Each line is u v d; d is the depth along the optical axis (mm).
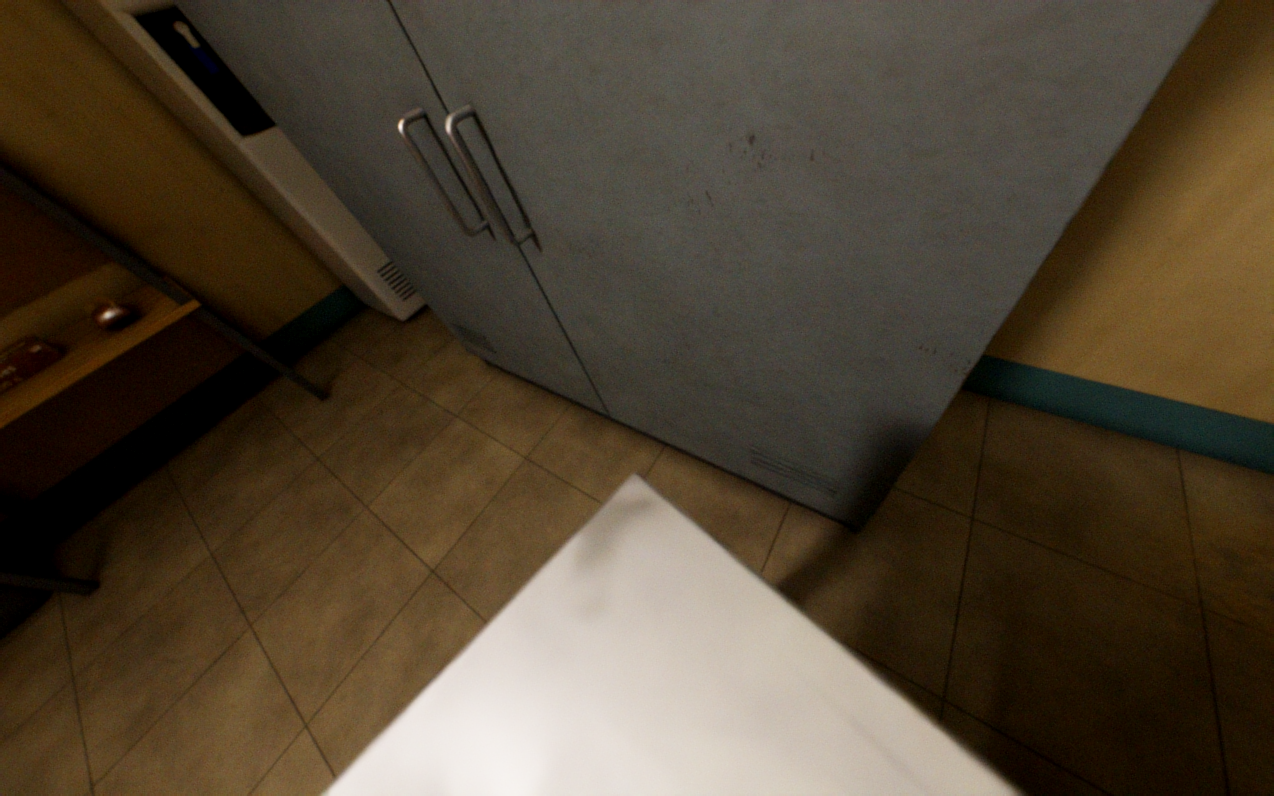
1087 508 654
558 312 622
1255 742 458
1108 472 683
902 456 436
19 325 921
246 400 1311
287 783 614
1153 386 633
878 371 362
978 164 211
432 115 423
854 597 639
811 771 90
